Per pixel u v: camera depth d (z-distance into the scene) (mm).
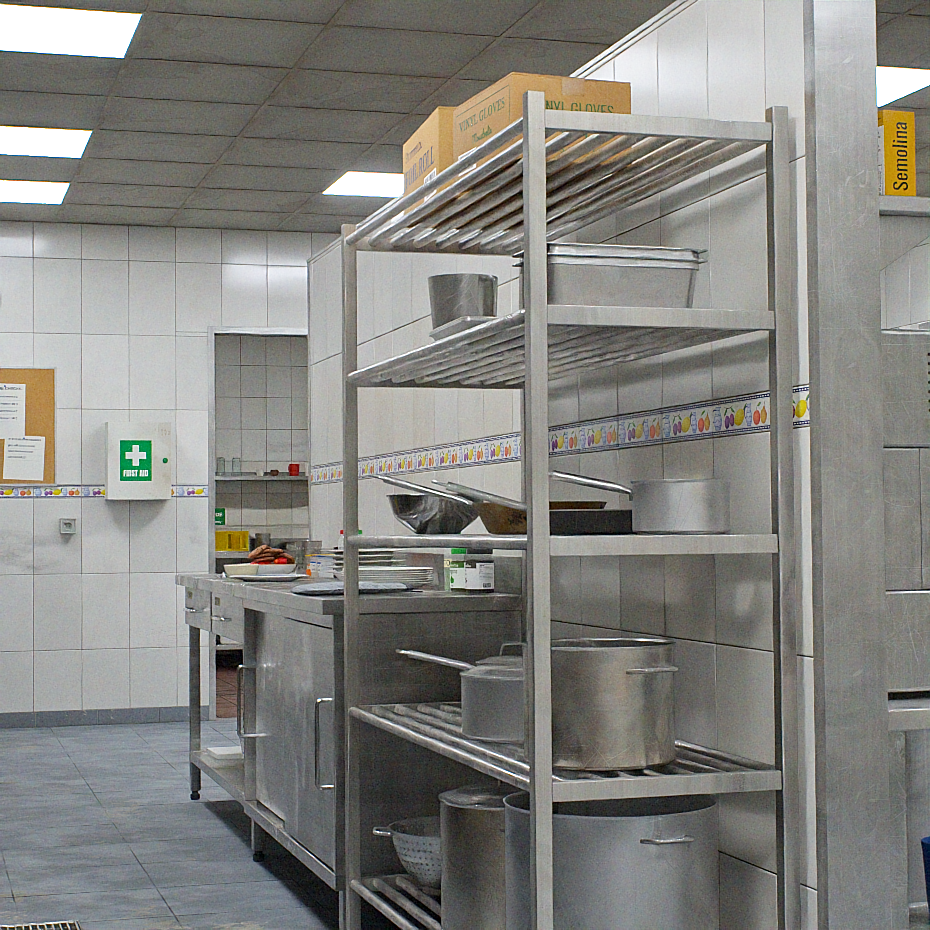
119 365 9987
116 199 9245
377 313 6309
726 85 3578
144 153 8118
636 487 3349
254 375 14295
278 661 5469
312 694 4849
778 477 3253
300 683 5002
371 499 6388
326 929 4807
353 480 4490
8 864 5784
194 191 9029
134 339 10015
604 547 3157
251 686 5839
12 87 6889
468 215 4112
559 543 3134
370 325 6406
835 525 3199
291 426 14366
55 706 9821
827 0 3233
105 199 9243
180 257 10105
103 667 9902
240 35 6192
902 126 3422
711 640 3641
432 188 3767
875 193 3246
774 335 3267
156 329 10052
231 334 10240
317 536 7255
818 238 3210
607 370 4196
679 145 3398
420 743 3828
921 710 3315
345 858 4565
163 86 6894
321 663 4741
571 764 3262
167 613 10011
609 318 3175
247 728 5830
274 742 5528
